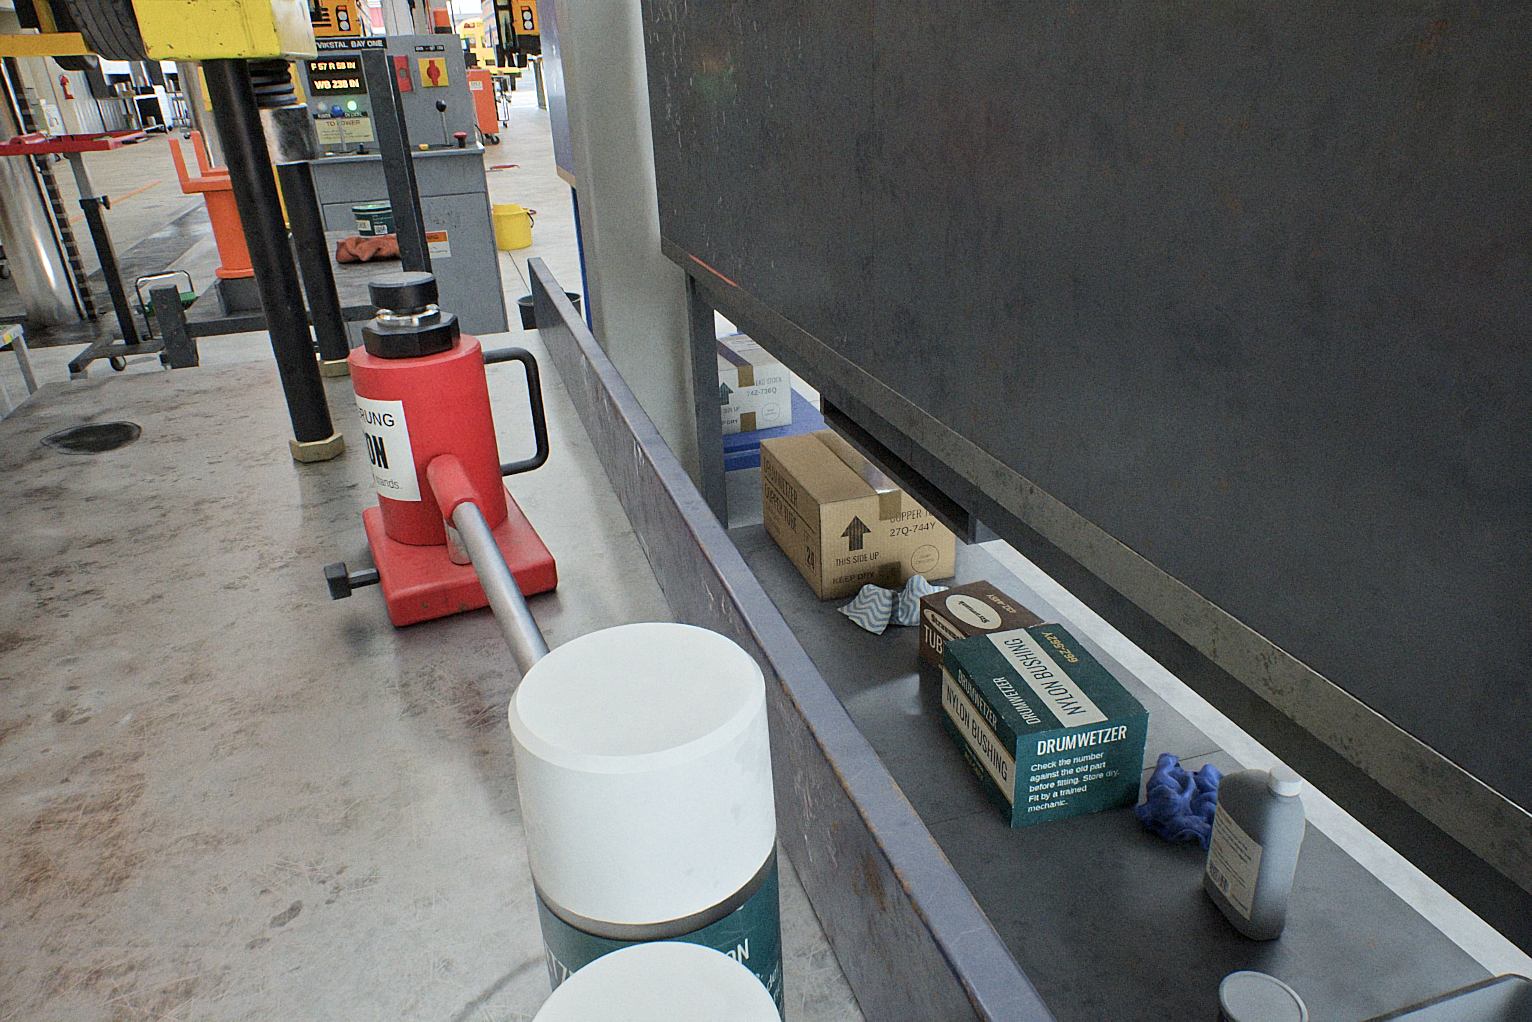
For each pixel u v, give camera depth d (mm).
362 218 2801
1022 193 827
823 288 1303
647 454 711
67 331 5731
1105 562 799
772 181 1429
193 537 863
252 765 575
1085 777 1471
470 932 457
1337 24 526
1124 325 729
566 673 268
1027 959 1268
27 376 3607
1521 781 497
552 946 271
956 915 323
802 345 1419
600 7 2104
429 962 443
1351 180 532
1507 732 499
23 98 5529
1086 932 1302
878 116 1064
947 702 1664
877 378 1180
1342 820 1780
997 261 881
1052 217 792
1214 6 602
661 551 709
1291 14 552
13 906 486
